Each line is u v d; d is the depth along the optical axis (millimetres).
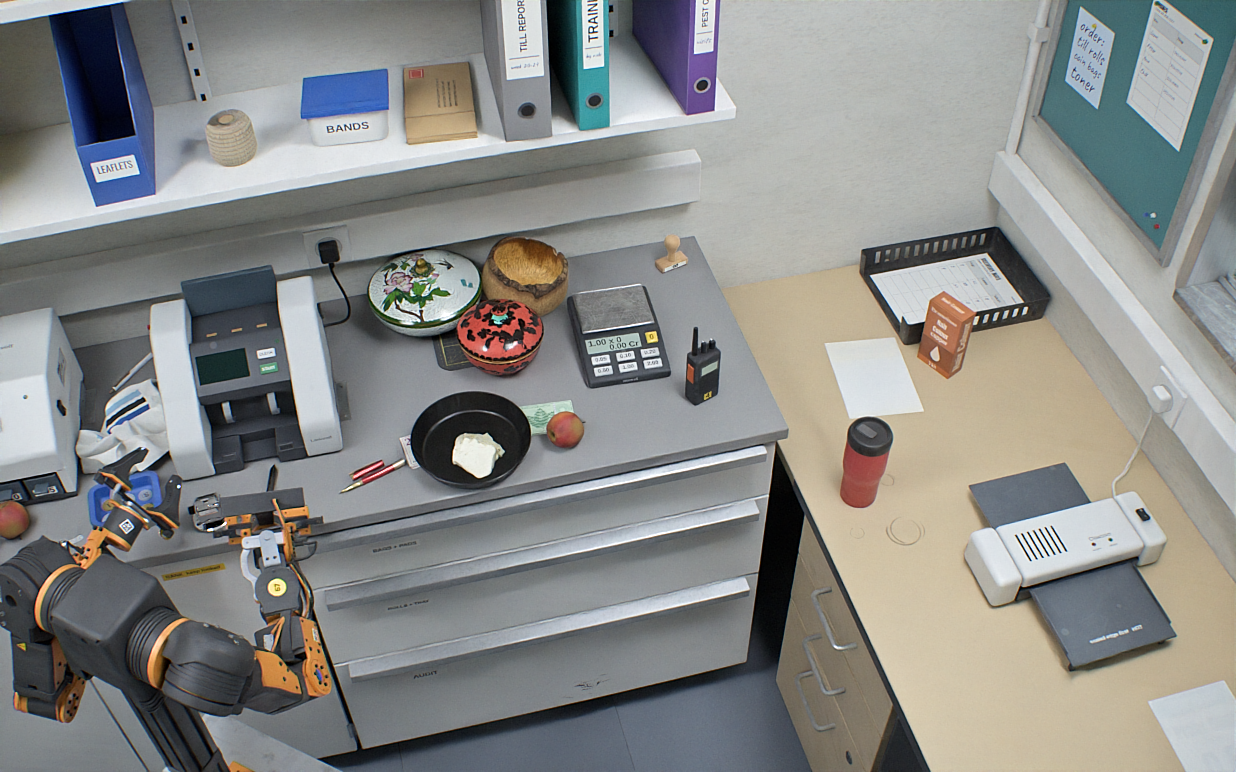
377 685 2443
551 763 2697
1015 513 2208
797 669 2591
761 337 2582
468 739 2738
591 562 2336
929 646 2051
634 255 2519
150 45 1951
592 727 2762
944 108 2502
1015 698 1977
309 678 1691
